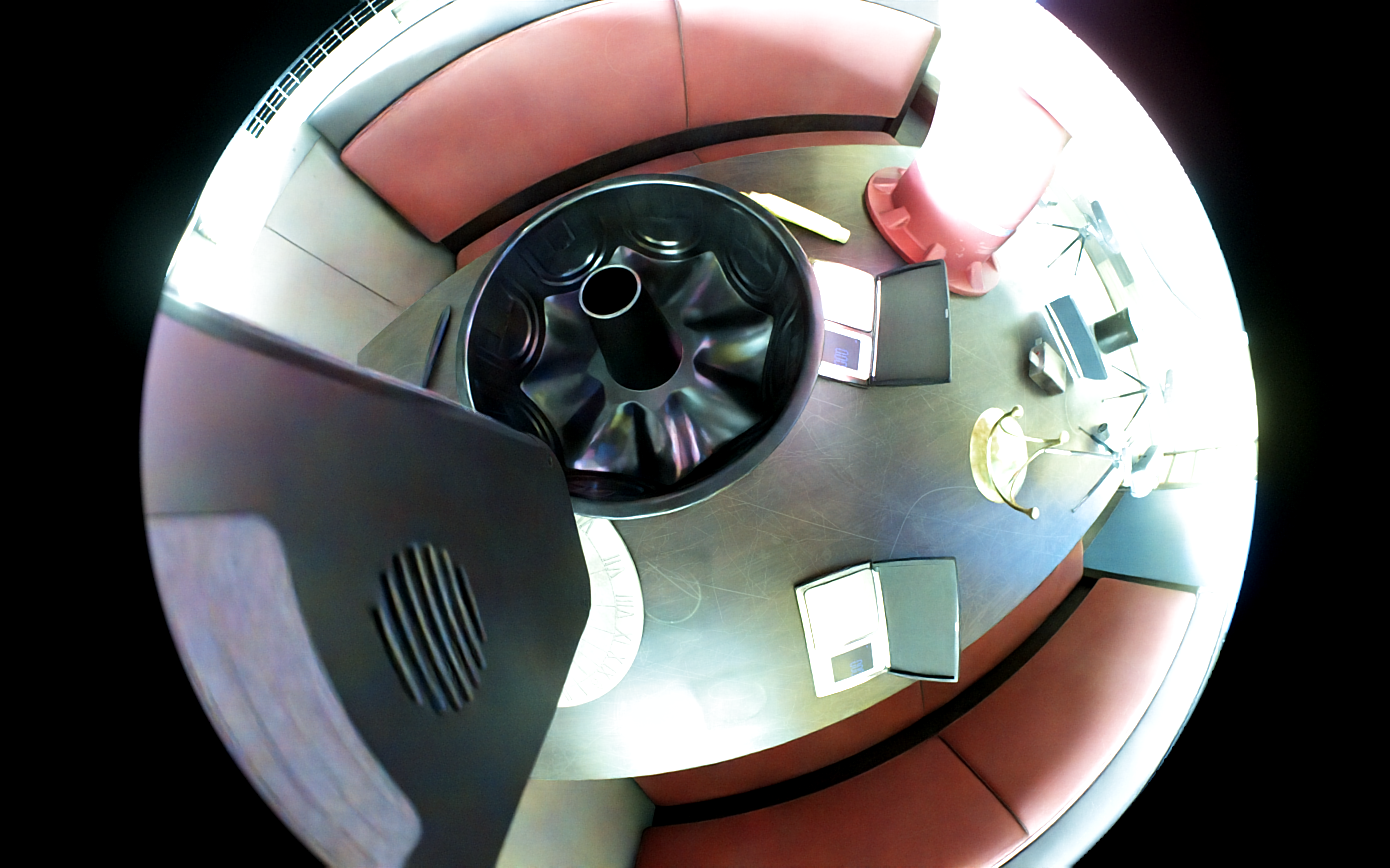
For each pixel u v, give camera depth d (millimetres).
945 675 201
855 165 311
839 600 261
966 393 281
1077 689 235
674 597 277
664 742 262
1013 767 209
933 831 193
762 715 262
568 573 84
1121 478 254
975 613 259
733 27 283
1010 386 279
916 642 227
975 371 282
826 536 276
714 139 642
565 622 70
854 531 275
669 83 406
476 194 494
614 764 261
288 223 143
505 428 68
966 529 269
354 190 278
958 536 269
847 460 281
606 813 398
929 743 401
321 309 253
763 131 641
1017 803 133
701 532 281
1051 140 78
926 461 277
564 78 323
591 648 268
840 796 378
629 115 464
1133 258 401
